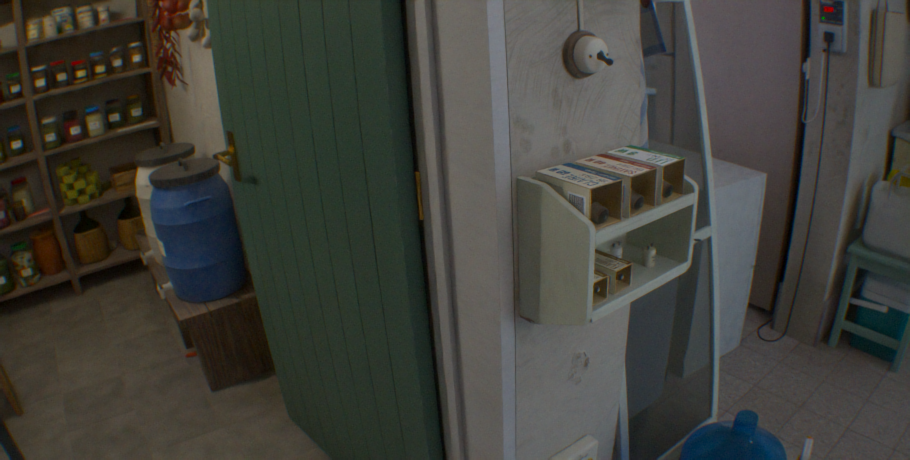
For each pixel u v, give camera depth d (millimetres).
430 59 908
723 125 2388
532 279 949
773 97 2152
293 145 1292
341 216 1218
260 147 1443
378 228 1119
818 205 2048
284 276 1584
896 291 1931
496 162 876
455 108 909
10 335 2570
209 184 2050
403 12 1012
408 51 1036
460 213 982
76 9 2786
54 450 1797
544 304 943
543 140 919
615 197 876
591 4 896
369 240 1160
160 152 2370
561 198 855
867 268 1980
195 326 2083
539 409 1125
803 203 2101
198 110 2440
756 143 2283
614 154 974
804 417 1820
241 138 1530
